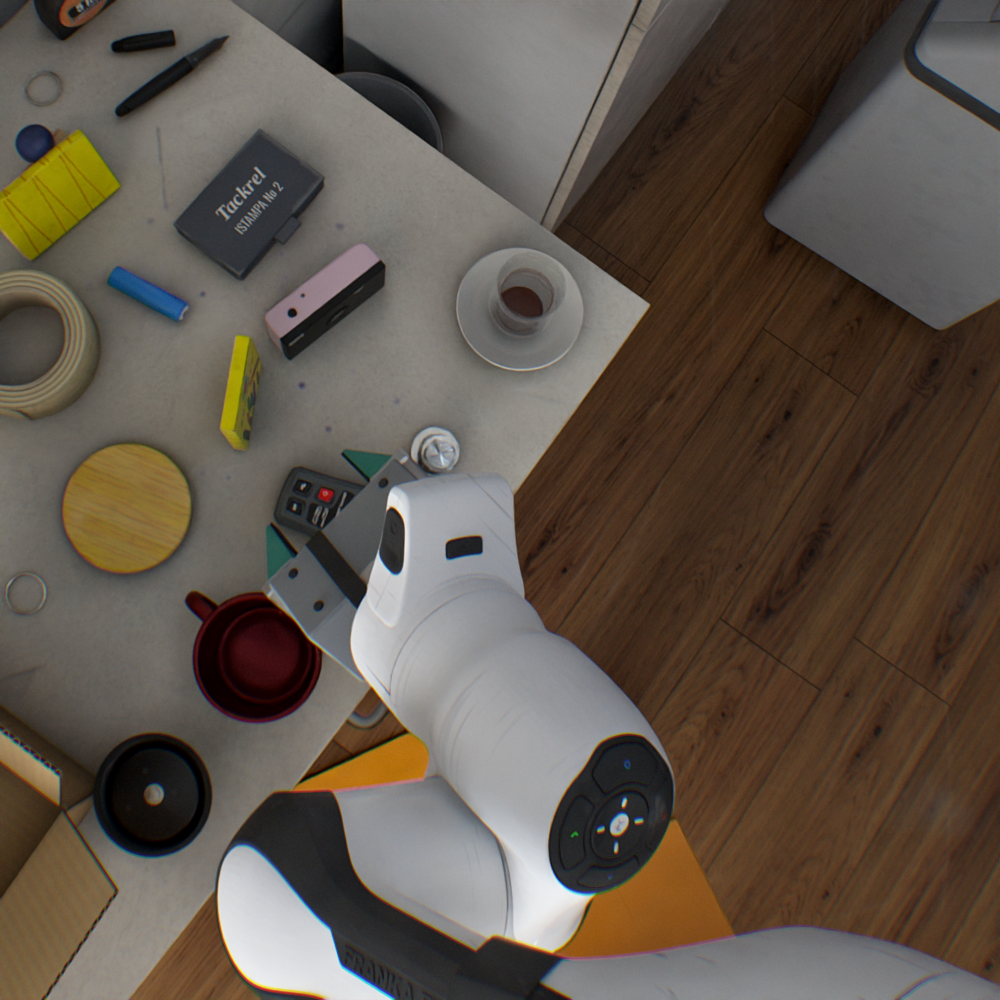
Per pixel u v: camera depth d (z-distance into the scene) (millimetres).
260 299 983
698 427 1879
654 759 496
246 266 971
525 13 1372
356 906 449
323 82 1060
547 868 470
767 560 1809
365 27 1696
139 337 962
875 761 1706
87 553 883
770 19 2167
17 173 1005
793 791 1682
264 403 952
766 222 2019
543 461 1839
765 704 1728
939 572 1821
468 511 600
